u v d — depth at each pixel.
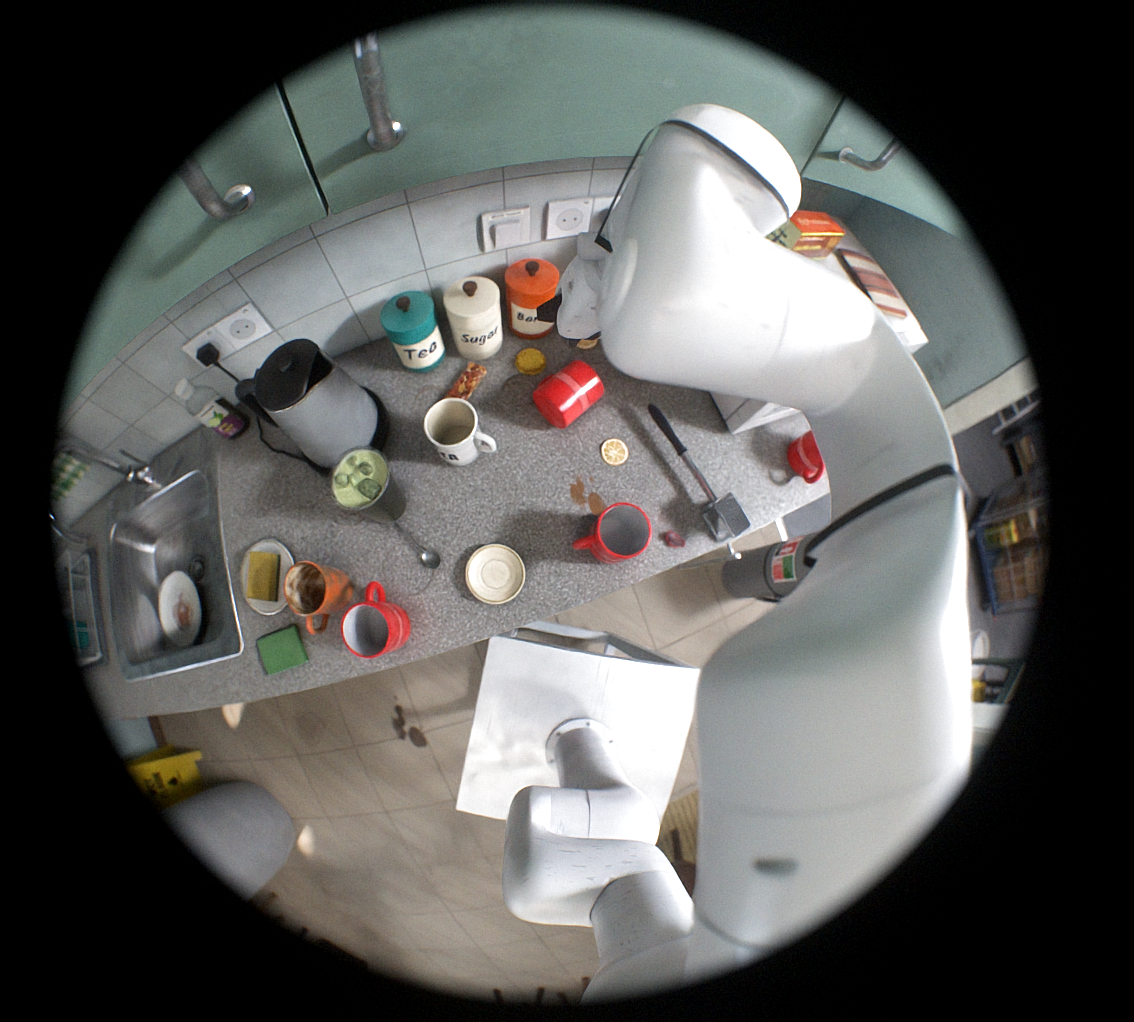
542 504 0.643
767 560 1.221
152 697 0.484
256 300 0.465
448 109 0.135
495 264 0.636
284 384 0.432
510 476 0.652
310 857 1.097
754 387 0.143
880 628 0.056
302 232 0.401
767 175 0.108
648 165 0.127
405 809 1.238
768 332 0.118
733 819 0.062
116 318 0.124
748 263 0.108
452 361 0.699
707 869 0.064
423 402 0.676
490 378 0.694
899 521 0.091
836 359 0.125
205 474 0.615
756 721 0.066
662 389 0.709
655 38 0.102
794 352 0.123
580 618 1.481
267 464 0.632
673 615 1.500
